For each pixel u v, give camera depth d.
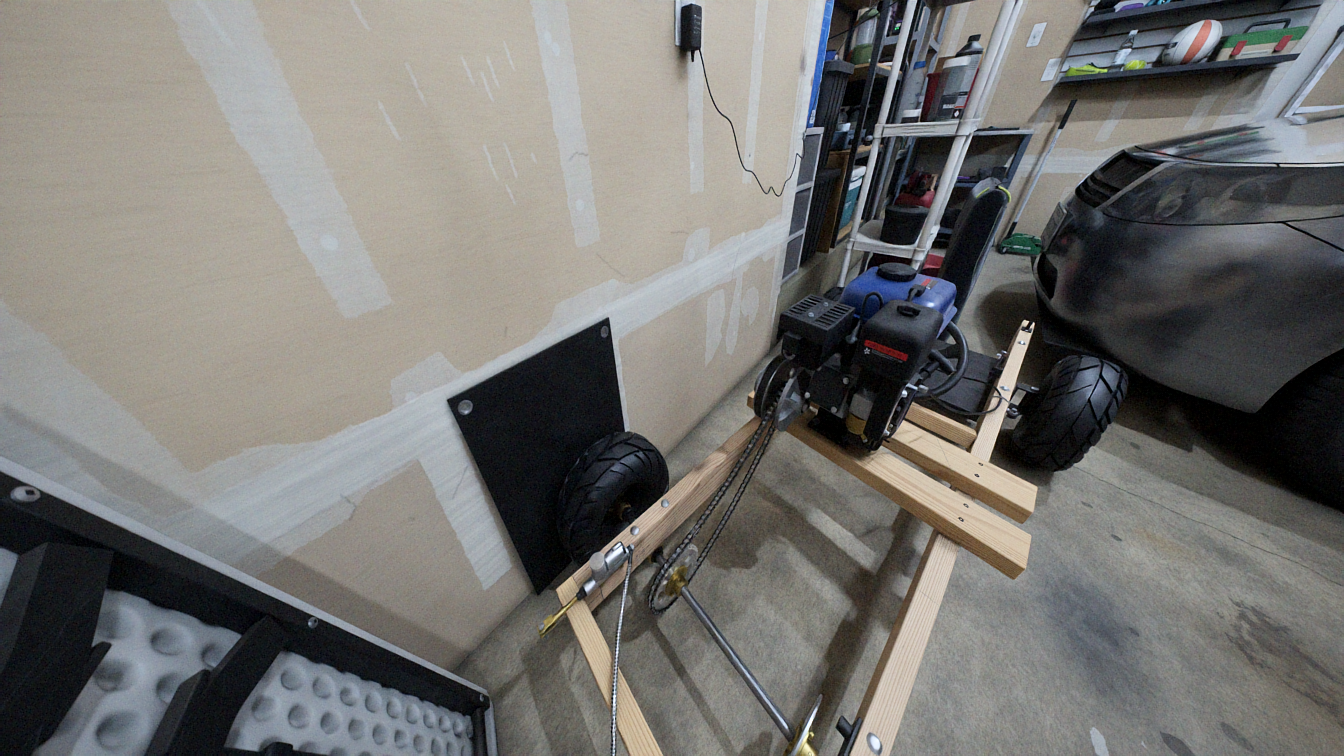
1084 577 0.881
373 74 0.397
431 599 0.682
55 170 0.277
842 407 0.682
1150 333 1.137
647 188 0.783
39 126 0.267
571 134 0.603
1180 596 0.837
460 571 0.715
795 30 1.052
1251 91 2.068
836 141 2.042
